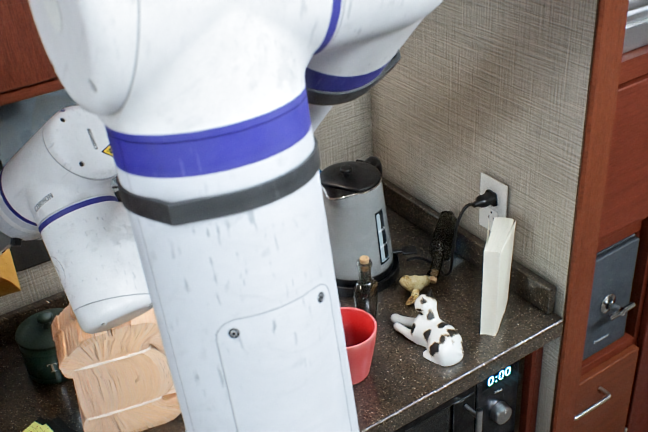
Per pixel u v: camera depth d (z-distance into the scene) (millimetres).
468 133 1556
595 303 1906
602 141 1326
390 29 549
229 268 503
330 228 1543
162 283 525
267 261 509
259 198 490
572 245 1415
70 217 951
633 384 2136
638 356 2086
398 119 1740
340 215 1520
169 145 471
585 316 1524
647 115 1649
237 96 465
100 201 970
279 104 485
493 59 1427
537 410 1669
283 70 484
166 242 504
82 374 1227
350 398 608
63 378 1425
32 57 1025
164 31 430
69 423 1344
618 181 1688
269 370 538
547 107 1356
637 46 1578
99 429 1286
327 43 516
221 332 523
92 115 975
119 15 413
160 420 1325
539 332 1469
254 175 486
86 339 1200
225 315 517
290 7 469
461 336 1471
